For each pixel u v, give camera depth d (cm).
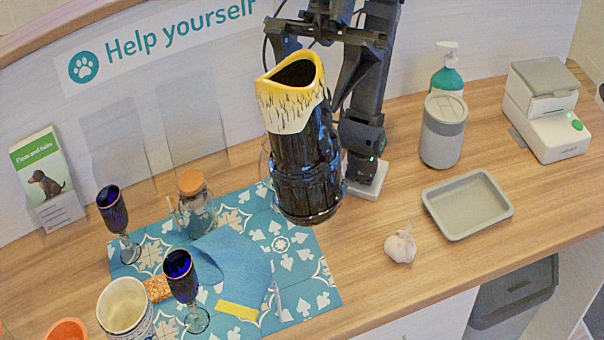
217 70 92.0
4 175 84.2
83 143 89.5
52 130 81.1
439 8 100.0
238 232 95.9
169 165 103.9
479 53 113.9
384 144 94.3
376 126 87.7
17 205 90.9
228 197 100.2
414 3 97.0
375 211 99.0
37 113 79.2
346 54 55.4
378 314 88.7
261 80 52.2
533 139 106.1
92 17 70.7
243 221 97.4
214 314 88.1
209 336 86.2
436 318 103.2
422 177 103.4
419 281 91.8
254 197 100.2
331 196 62.4
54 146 83.1
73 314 88.0
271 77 57.1
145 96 88.9
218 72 92.4
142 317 72.1
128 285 76.3
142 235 96.0
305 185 59.7
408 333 102.9
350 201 100.0
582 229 98.6
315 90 53.4
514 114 109.8
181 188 86.9
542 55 121.2
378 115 91.3
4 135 78.2
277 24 58.1
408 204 100.0
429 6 98.8
